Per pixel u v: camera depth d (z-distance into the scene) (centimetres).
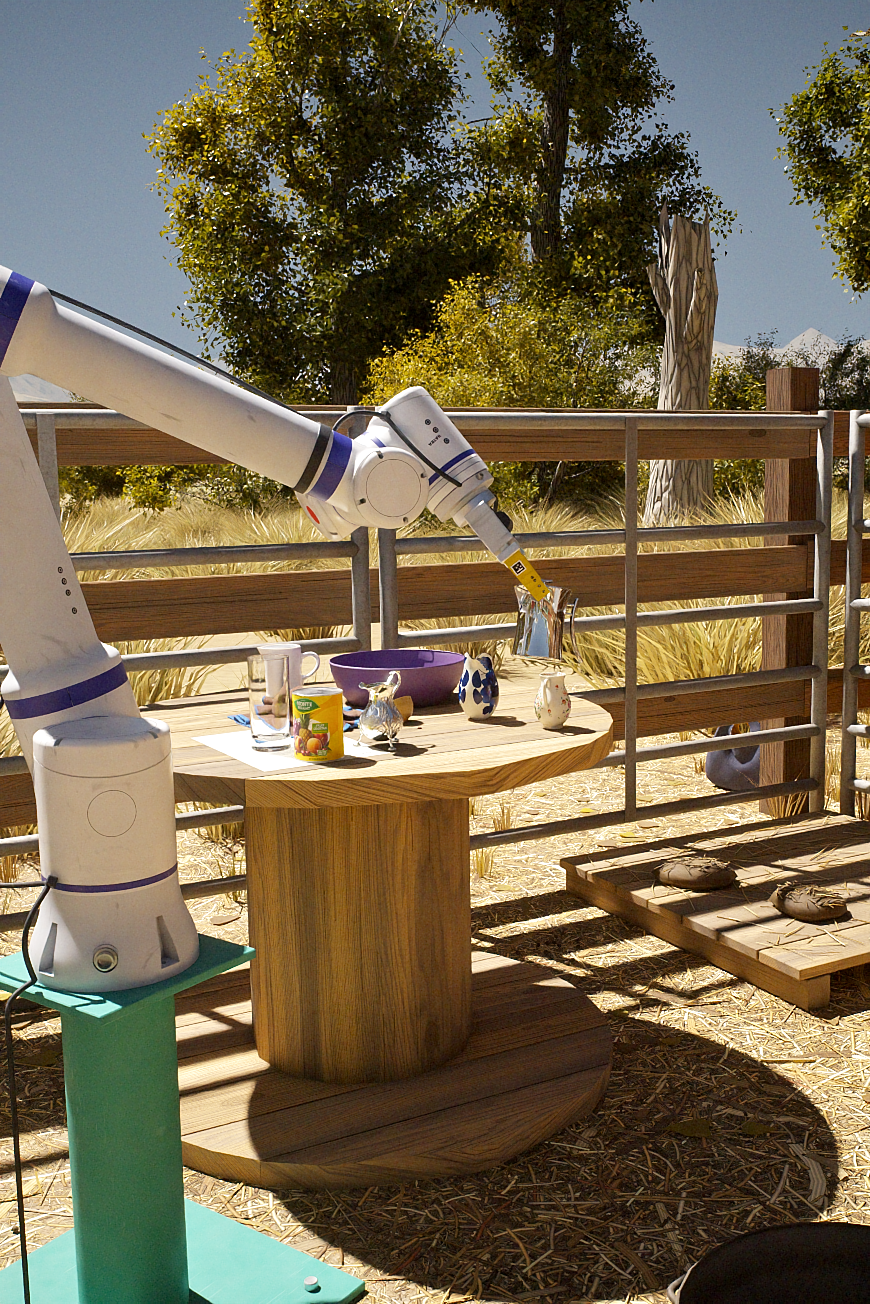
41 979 144.9
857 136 3375.1
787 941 256.8
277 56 2595.3
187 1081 212.4
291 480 155.2
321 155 2575.4
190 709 234.6
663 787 421.0
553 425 308.3
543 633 170.3
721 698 359.3
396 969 209.0
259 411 151.3
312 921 207.7
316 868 206.0
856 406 2811.4
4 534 154.7
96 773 141.2
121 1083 147.8
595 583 334.5
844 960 247.6
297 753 189.7
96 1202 150.0
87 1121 148.8
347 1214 180.0
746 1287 146.0
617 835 366.2
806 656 376.0
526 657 170.5
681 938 277.4
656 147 3055.1
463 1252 170.4
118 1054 147.2
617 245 3023.6
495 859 345.5
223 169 2497.5
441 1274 166.1
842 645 571.9
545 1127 199.2
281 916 210.1
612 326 1940.6
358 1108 202.2
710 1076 219.0
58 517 255.3
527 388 1881.5
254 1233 173.8
